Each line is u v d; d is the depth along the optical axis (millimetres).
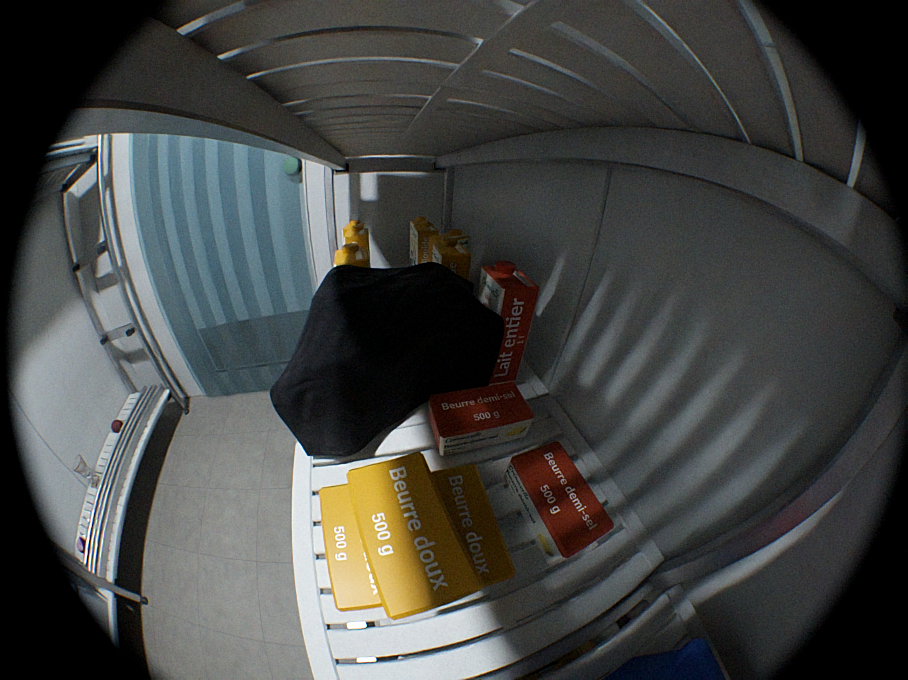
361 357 281
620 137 154
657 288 237
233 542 498
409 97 170
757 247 114
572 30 52
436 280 322
